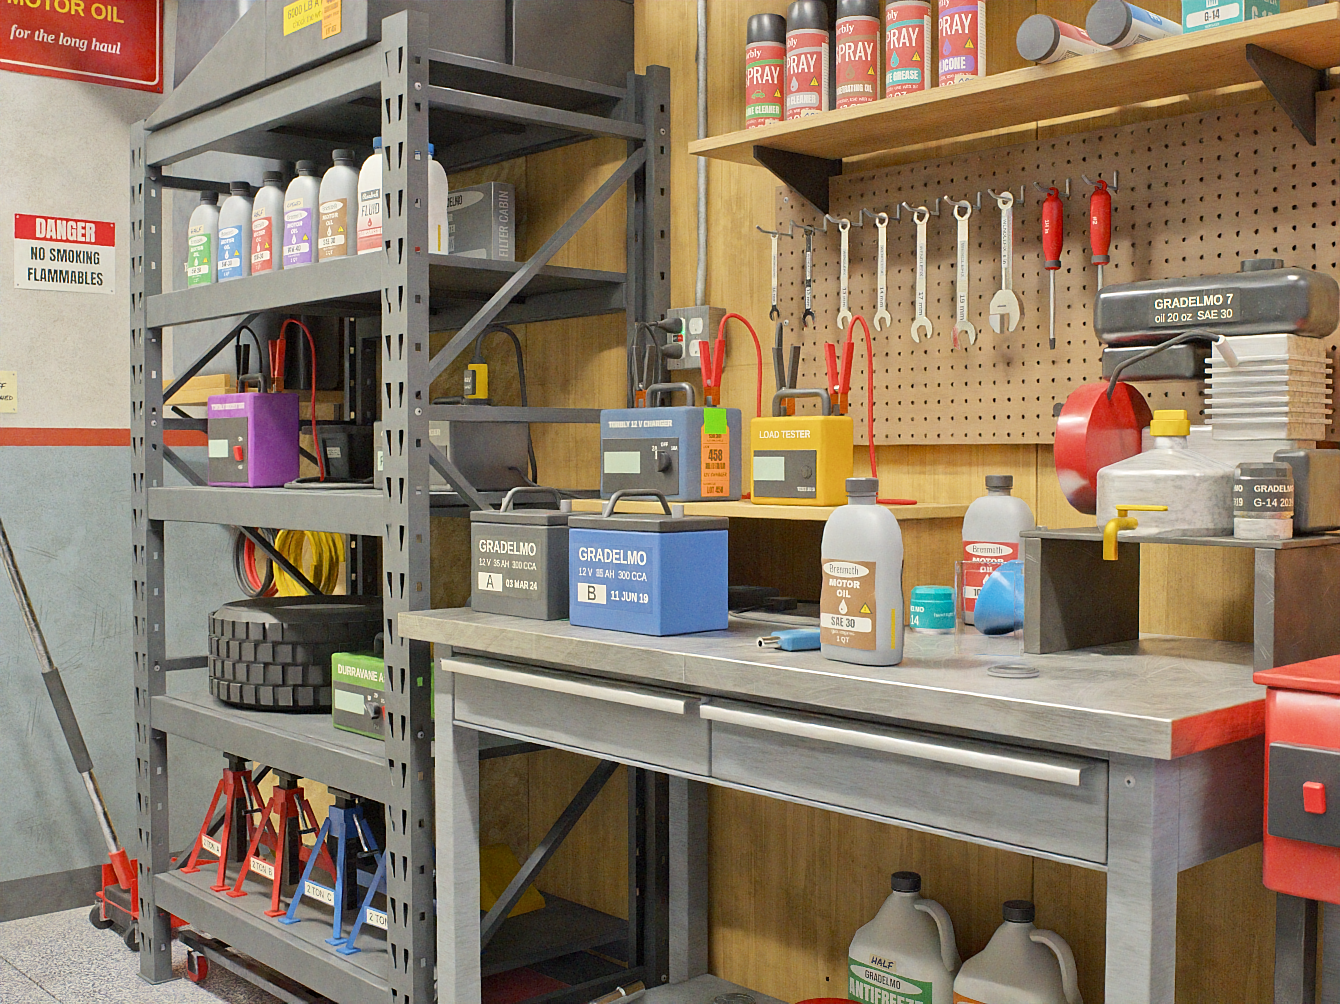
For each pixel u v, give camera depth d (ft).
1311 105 6.043
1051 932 6.872
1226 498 5.655
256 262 9.606
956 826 5.317
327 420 11.413
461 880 7.688
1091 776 4.908
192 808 12.915
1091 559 6.286
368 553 11.582
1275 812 4.672
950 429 7.476
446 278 8.931
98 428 12.311
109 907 11.564
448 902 7.695
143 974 10.621
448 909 7.697
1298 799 4.615
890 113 6.950
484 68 8.476
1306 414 5.752
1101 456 6.127
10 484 11.842
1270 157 6.217
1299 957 4.734
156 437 10.433
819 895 8.314
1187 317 5.947
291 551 12.265
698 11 8.805
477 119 9.620
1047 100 6.674
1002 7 7.307
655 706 6.343
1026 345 7.135
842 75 7.380
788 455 7.246
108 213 12.327
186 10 11.969
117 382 12.411
